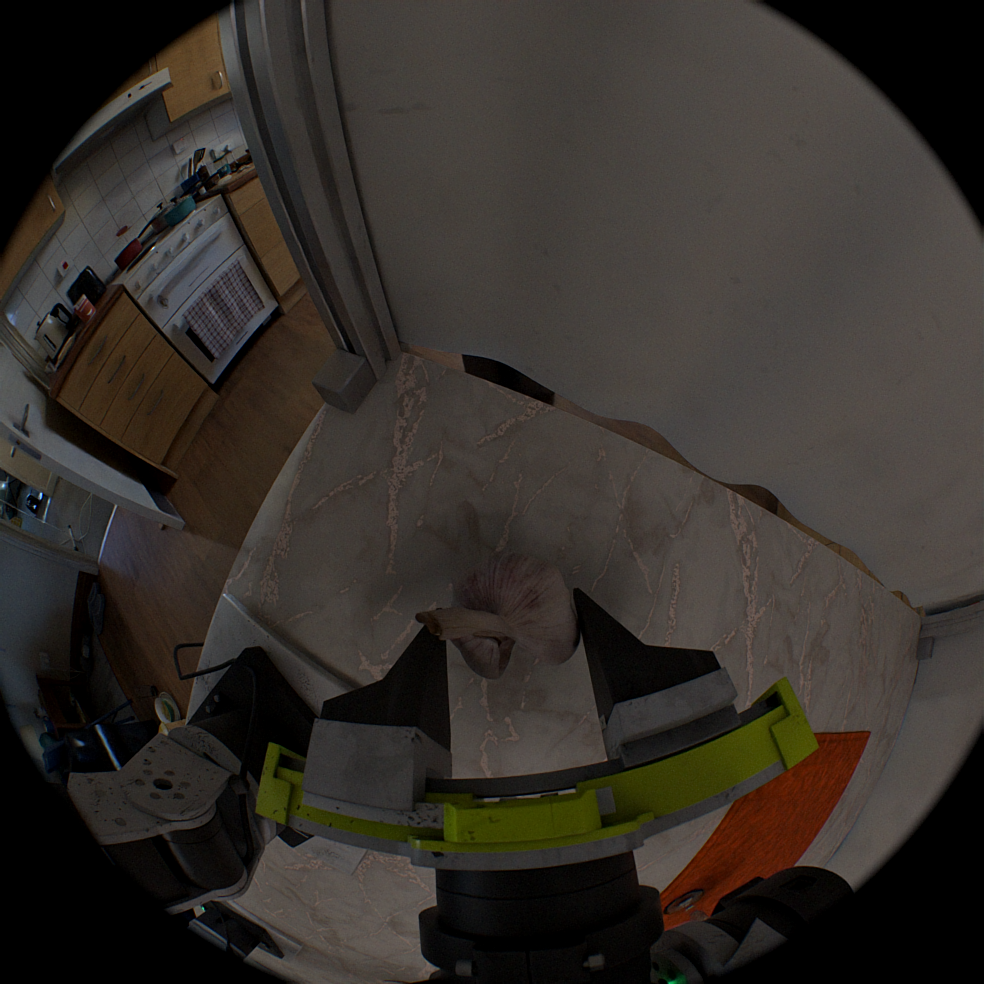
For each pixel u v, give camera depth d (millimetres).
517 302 218
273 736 140
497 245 178
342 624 212
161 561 1006
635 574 232
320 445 261
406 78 71
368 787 60
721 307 146
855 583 222
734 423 200
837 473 178
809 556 235
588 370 237
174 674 823
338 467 254
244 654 171
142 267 545
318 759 66
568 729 190
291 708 162
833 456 173
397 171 133
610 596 226
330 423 268
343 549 232
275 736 142
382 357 284
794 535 243
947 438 64
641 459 265
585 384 252
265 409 1294
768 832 113
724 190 82
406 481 252
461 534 239
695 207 97
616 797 58
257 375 1366
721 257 116
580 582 229
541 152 108
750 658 204
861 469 154
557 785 68
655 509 250
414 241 185
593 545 239
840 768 126
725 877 92
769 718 61
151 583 959
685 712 67
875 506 163
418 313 257
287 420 1274
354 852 125
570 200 126
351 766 65
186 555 1033
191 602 963
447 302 237
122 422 737
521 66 62
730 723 65
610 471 260
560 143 98
